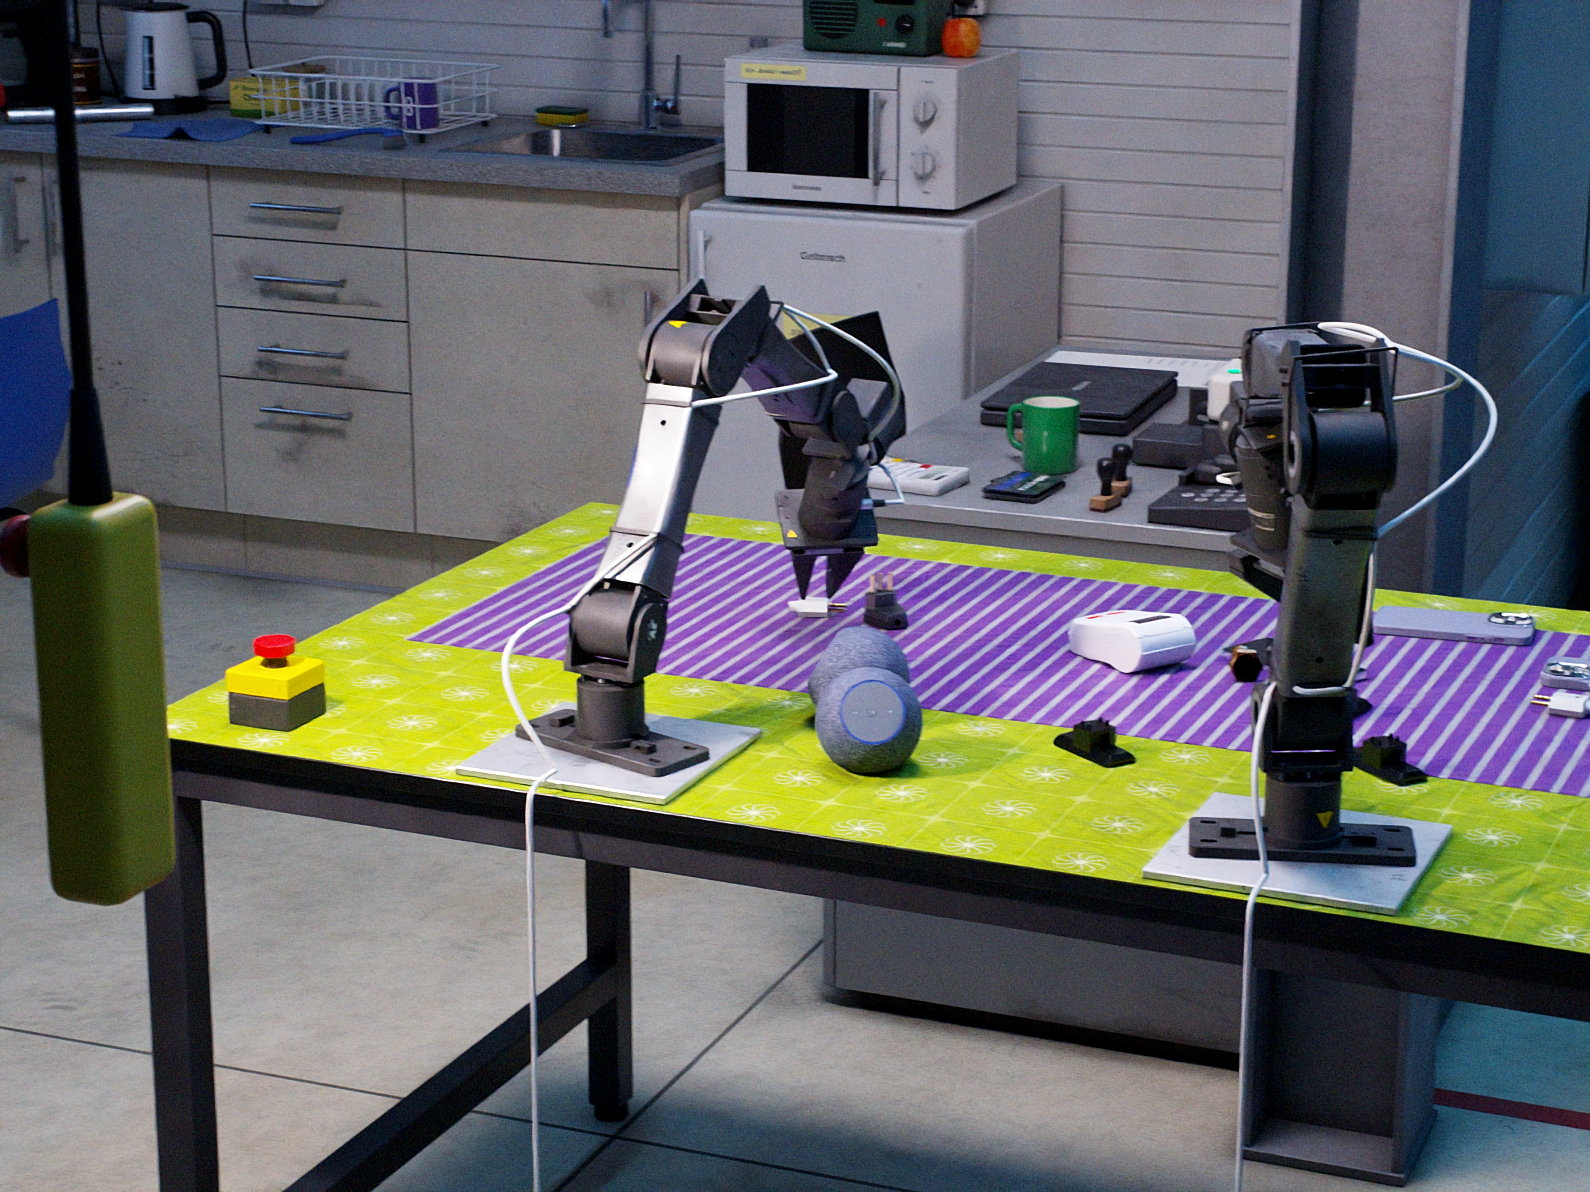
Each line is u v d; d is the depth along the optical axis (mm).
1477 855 2691
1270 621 3374
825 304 5809
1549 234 3864
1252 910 2557
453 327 6163
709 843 2792
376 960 4559
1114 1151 3962
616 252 5987
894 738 2859
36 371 5164
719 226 5850
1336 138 3676
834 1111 4071
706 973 4512
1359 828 2699
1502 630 3306
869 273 5760
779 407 3124
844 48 5917
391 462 6295
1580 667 3175
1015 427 4579
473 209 6080
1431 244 3665
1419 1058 3917
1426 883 2626
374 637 3312
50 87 6790
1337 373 2607
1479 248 3710
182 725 3025
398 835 5063
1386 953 2561
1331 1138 3968
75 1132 4016
